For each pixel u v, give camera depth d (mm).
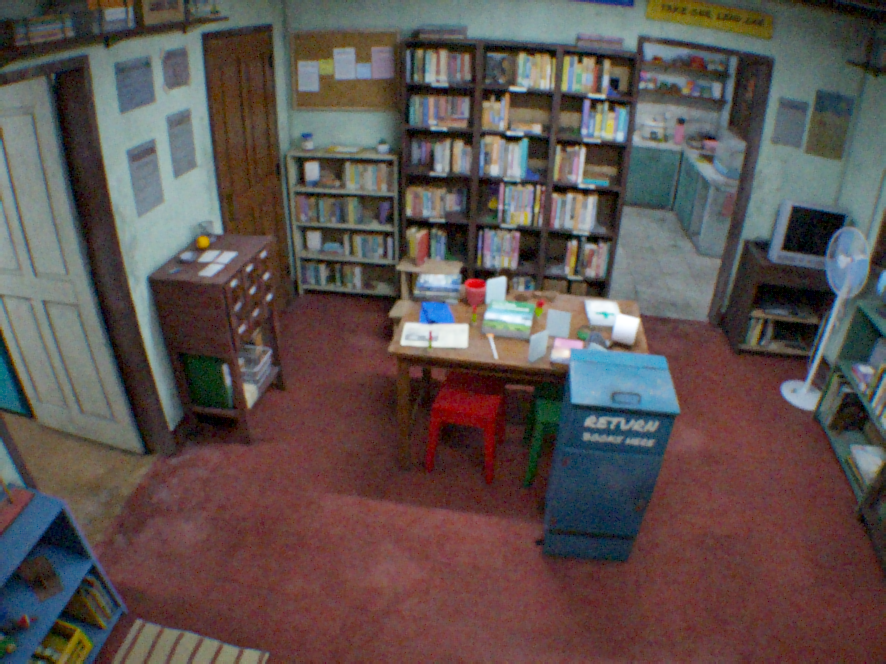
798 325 4072
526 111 3696
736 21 3137
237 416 2964
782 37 3131
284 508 2666
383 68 3675
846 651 1913
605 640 2092
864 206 3211
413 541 2534
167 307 2660
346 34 3588
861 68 3098
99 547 2345
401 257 4317
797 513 2623
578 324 2758
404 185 3796
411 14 3480
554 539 2416
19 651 1486
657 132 6242
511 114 3722
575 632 2131
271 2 3366
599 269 3908
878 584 2181
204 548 2420
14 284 2476
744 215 3782
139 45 2214
